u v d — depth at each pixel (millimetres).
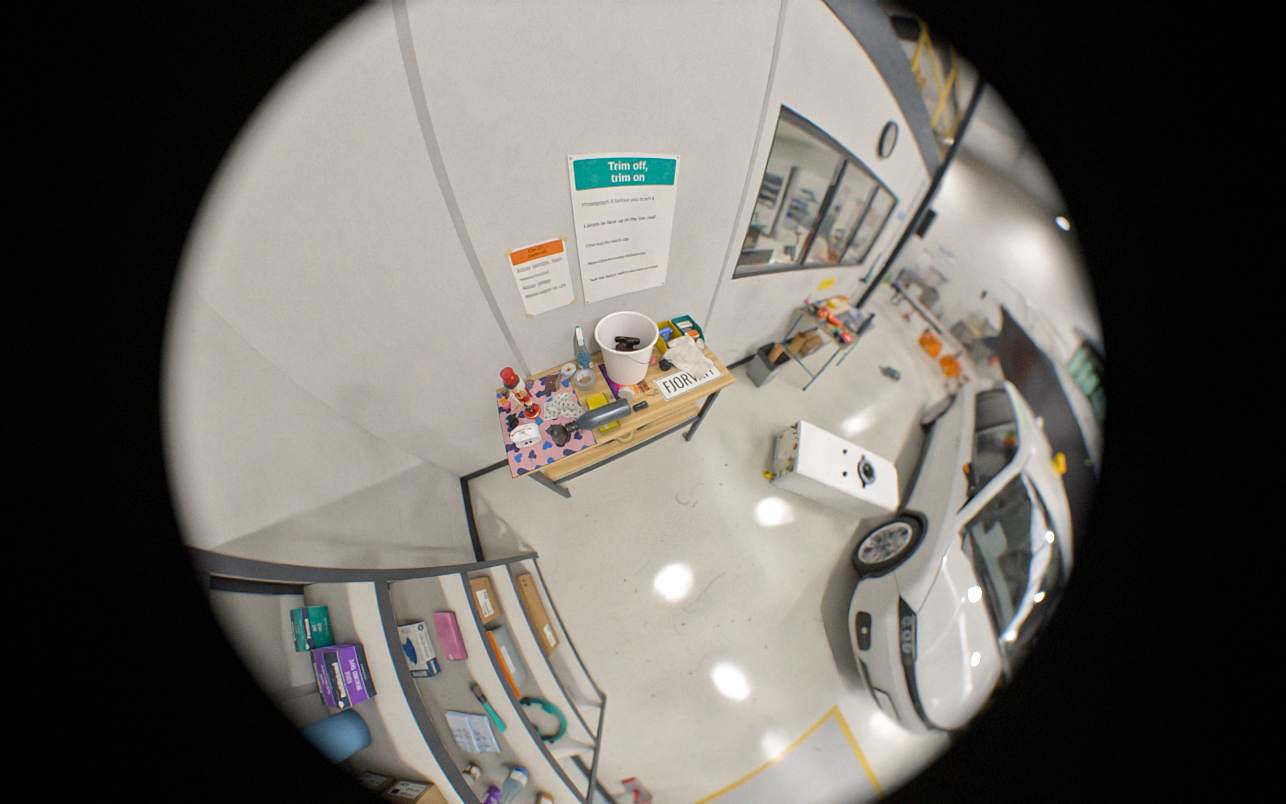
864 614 722
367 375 624
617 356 935
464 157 354
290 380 369
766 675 863
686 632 1121
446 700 301
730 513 1597
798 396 2214
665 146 546
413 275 515
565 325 1019
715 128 519
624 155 533
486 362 947
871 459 1388
